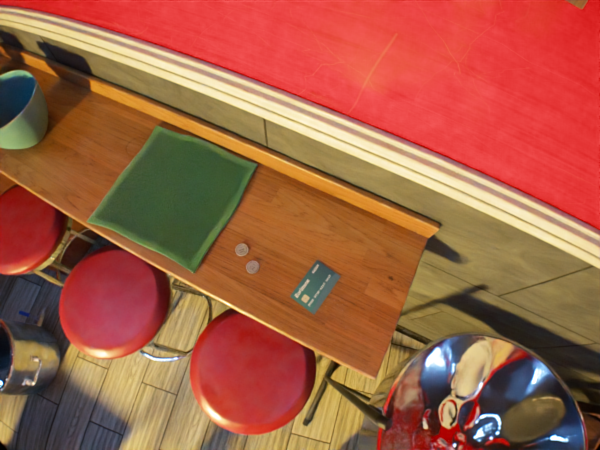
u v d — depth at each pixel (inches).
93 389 54.97
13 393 46.11
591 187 13.86
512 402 30.33
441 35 11.63
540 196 16.11
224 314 33.61
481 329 39.40
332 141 19.44
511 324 33.33
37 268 36.13
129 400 54.67
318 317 22.00
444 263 28.28
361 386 57.18
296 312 22.08
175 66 19.55
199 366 31.20
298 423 54.50
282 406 30.05
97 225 24.04
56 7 20.55
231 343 32.13
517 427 29.41
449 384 31.36
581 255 17.23
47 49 27.09
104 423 52.83
